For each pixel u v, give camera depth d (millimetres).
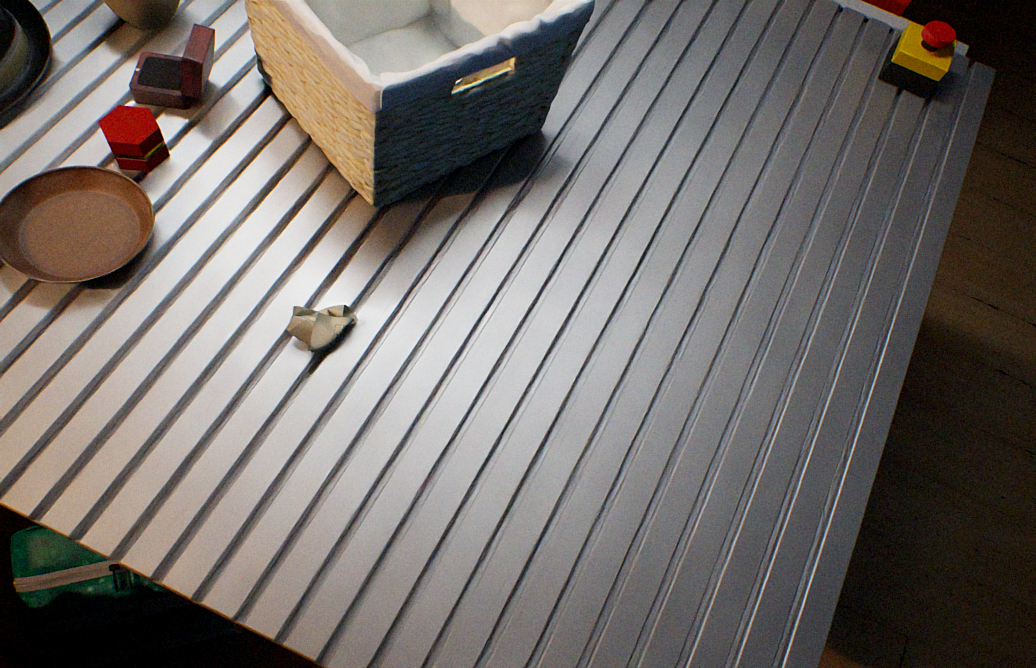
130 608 1140
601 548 762
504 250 897
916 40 1076
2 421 738
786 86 1078
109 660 1192
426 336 849
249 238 858
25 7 940
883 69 1100
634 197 958
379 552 731
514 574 740
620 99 1041
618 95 1027
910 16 2610
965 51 1168
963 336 2063
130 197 848
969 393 1987
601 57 1054
